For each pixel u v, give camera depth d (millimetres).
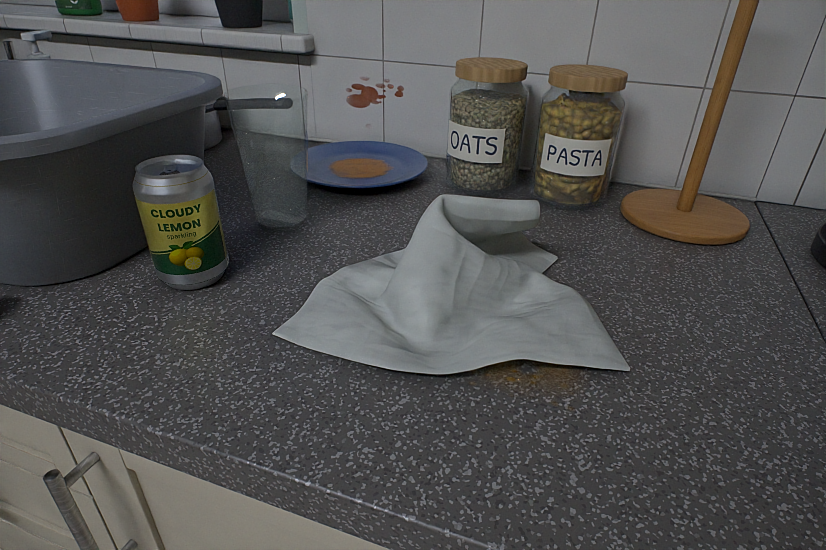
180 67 927
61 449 470
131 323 444
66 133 410
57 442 466
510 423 357
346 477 317
